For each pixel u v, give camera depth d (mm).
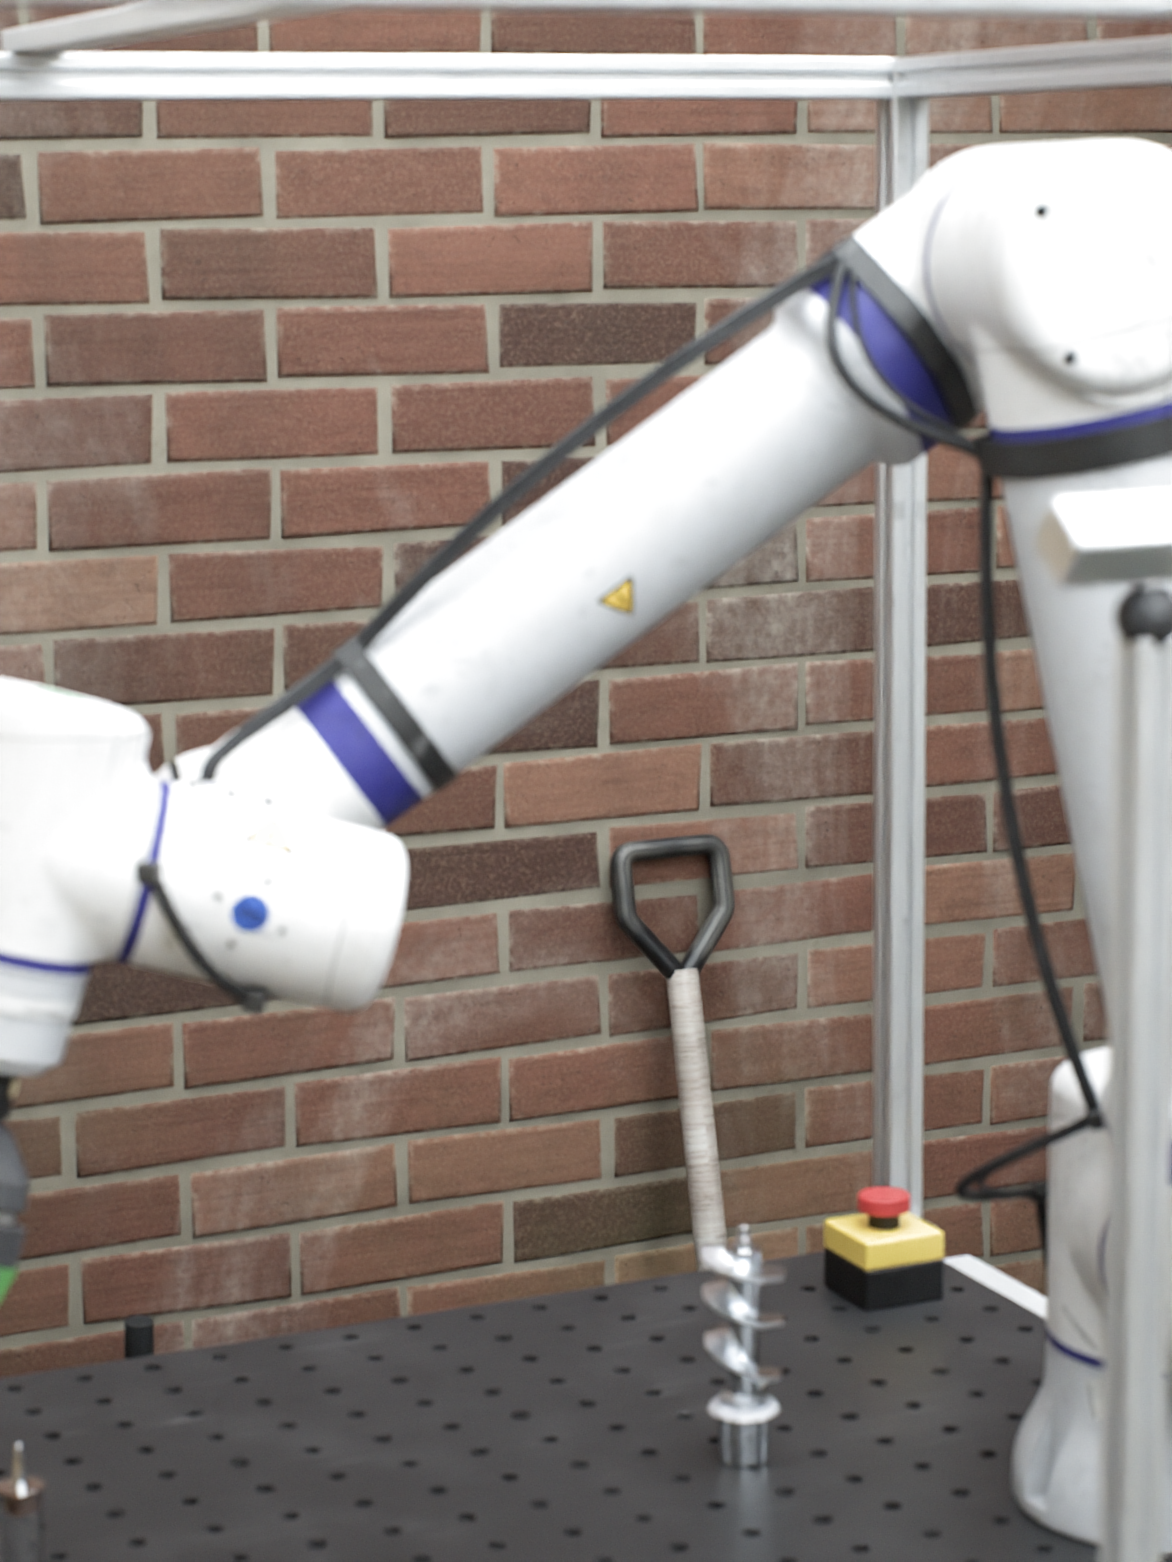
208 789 1860
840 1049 3522
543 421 3274
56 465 3083
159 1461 2245
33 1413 2345
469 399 3239
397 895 1788
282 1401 2355
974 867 3556
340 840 1795
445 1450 2260
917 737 2601
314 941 1774
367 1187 3323
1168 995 1381
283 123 3121
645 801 3383
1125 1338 1402
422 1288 3365
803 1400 2346
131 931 1762
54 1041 1775
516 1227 3399
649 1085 3434
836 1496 2173
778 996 3483
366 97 2341
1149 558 1341
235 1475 2219
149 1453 2260
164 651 3153
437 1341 2475
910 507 2574
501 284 3233
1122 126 3490
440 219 3201
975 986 3581
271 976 1785
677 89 2435
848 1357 2431
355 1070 3301
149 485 3121
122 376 3094
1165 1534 2067
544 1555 2084
